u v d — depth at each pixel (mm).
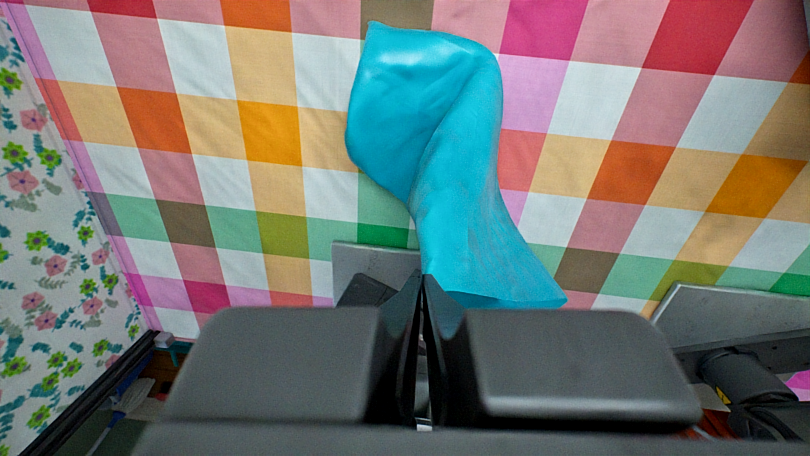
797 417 309
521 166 325
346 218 373
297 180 353
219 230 396
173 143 343
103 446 1893
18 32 300
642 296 394
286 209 373
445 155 173
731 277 370
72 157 362
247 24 282
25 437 351
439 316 84
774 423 317
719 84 275
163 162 356
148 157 354
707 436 430
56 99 330
